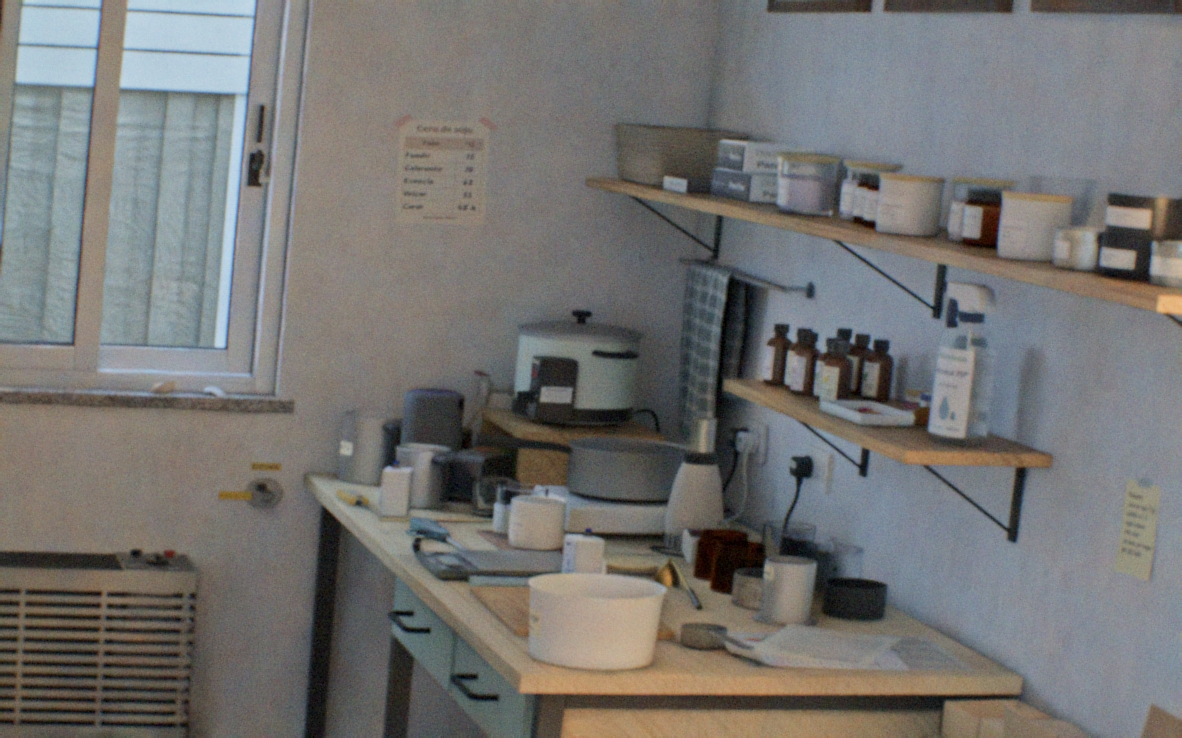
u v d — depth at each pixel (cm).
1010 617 362.8
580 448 442.7
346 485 478.1
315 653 490.7
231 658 494.6
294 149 485.1
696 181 447.6
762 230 466.6
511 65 488.5
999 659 365.2
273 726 498.4
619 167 482.6
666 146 464.5
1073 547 345.9
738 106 482.0
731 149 432.0
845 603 385.6
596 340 469.3
